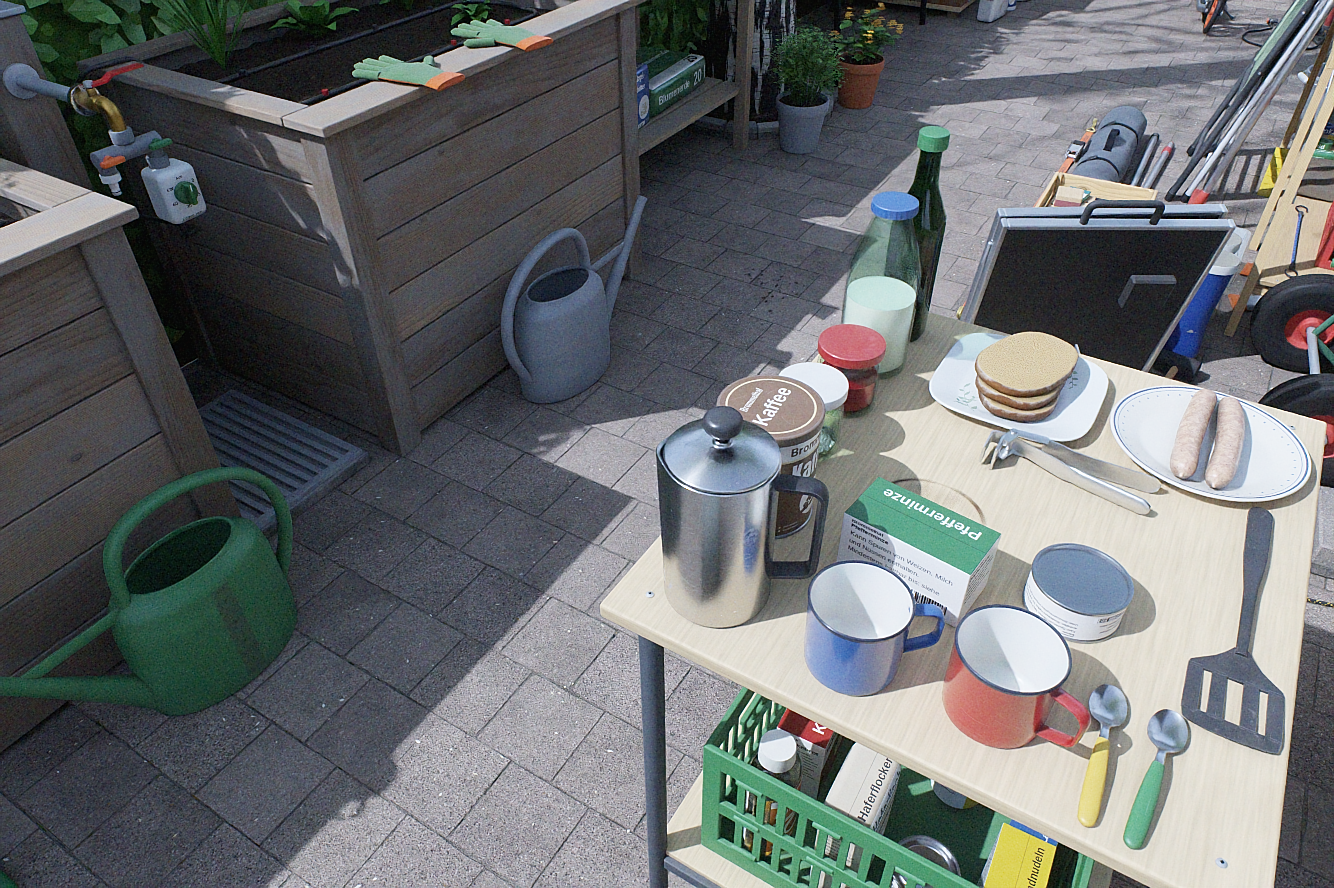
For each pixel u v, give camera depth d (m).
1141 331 1.830
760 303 2.718
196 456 1.696
